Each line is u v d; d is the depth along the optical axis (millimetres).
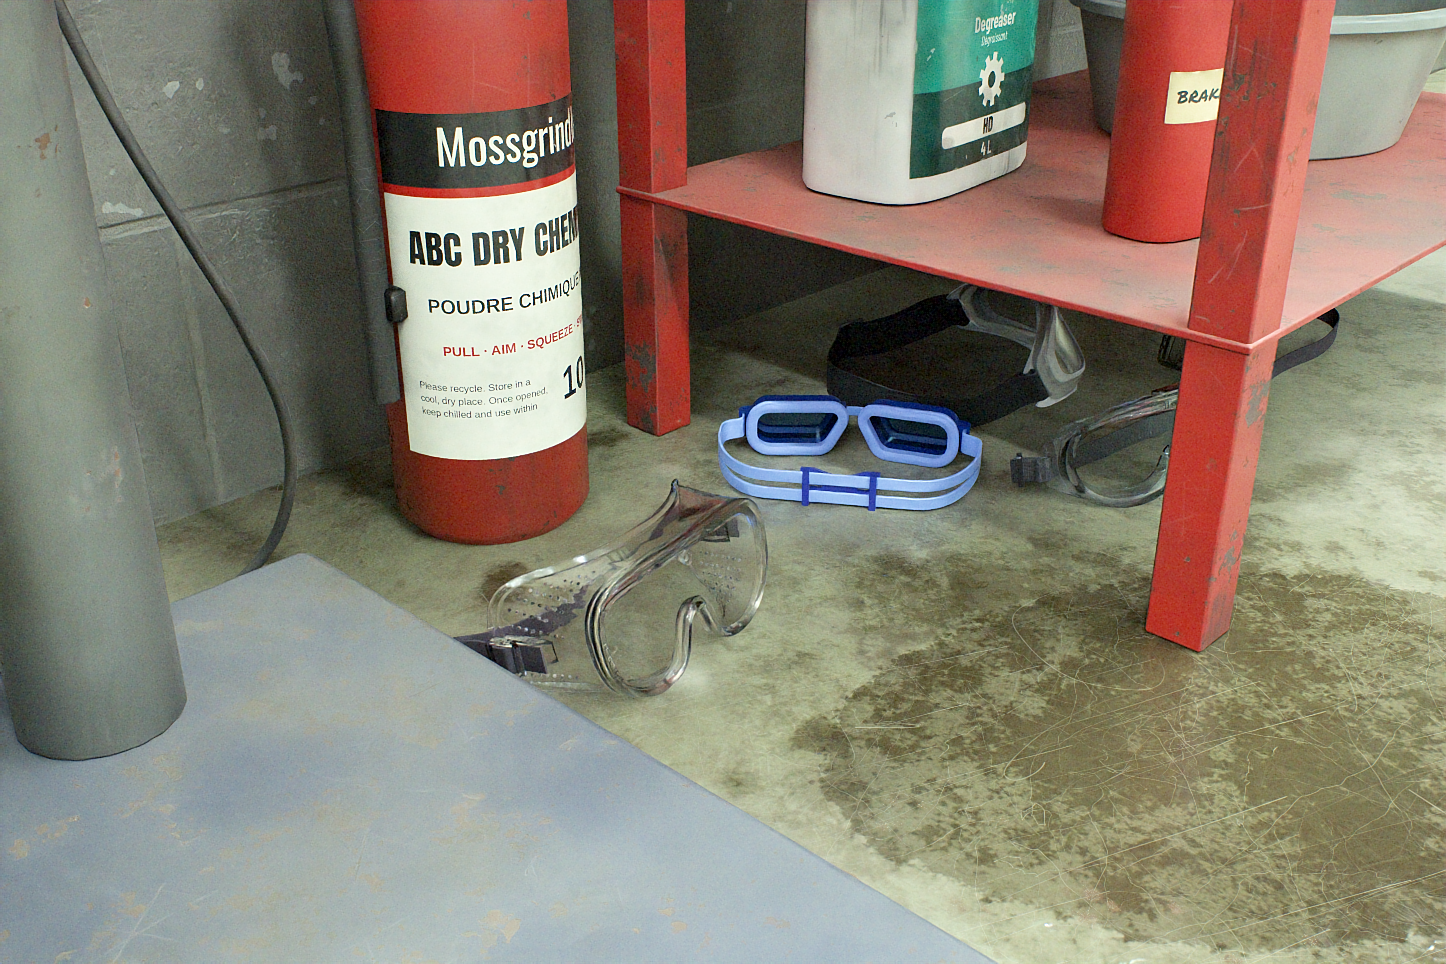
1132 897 656
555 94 860
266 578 817
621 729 773
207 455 994
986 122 1022
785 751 755
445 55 815
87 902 583
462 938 564
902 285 1440
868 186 995
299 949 559
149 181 749
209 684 722
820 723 777
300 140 974
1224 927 639
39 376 592
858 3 951
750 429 1071
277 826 624
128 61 877
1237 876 668
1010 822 703
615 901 582
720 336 1311
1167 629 846
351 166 844
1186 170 897
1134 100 891
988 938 633
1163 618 845
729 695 801
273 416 1023
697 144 1244
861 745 759
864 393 1146
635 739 765
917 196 993
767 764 745
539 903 581
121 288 916
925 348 1282
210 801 640
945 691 803
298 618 778
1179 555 824
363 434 1083
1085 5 1143
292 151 973
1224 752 753
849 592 901
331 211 1007
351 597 798
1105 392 1190
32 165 565
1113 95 1164
